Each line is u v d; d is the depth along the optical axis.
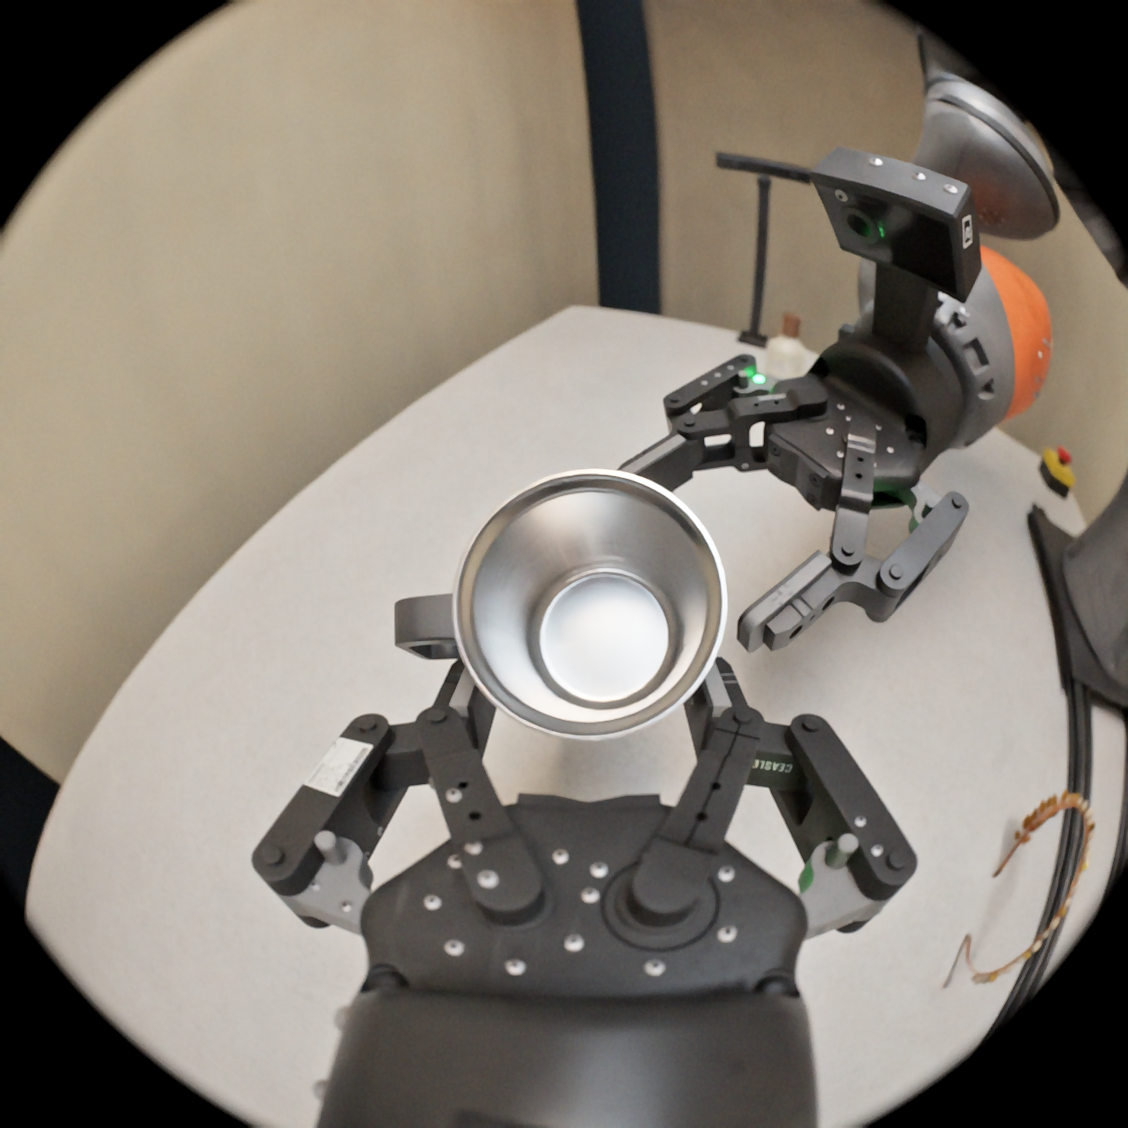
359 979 0.175
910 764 0.245
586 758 0.290
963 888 0.157
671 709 0.104
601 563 0.196
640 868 0.063
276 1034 0.120
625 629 0.190
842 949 0.164
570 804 0.089
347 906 0.064
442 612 0.125
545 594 0.196
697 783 0.084
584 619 0.193
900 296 0.129
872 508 0.155
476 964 0.051
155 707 0.313
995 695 0.259
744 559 0.399
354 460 0.561
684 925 0.057
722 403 0.206
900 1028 0.087
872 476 0.138
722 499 0.456
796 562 0.391
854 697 0.293
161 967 0.123
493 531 0.127
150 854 0.206
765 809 0.249
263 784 0.273
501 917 0.057
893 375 0.141
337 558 0.437
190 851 0.220
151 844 0.213
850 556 0.130
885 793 0.236
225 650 0.362
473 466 0.523
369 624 0.378
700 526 0.115
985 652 0.291
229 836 0.238
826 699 0.297
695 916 0.059
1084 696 0.189
